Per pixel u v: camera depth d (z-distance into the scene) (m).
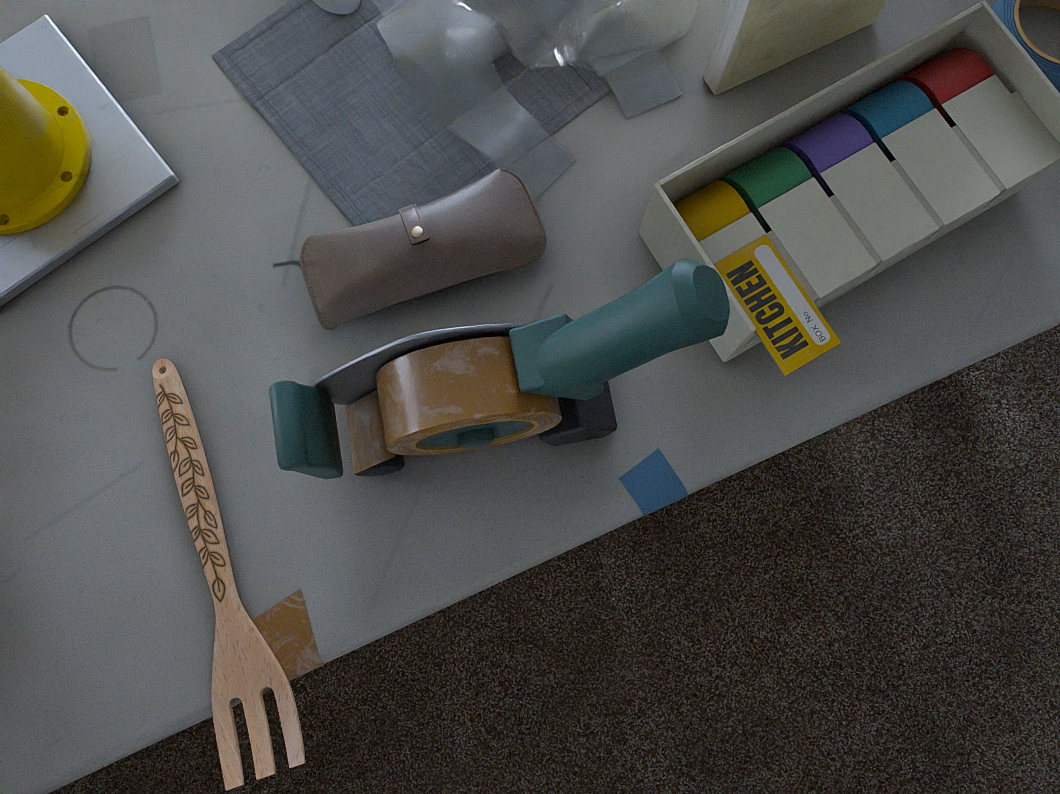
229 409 0.609
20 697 0.567
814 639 1.288
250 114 0.660
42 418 0.608
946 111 0.590
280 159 0.652
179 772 1.248
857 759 1.250
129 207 0.631
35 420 0.608
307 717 1.269
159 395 0.596
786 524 1.324
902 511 1.327
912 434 1.356
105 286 0.630
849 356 0.616
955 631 1.290
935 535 1.320
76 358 0.618
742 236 0.570
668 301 0.390
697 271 0.390
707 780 1.249
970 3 0.679
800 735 1.257
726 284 0.540
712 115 0.659
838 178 0.579
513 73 0.665
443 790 1.242
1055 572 1.306
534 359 0.471
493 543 0.588
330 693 1.273
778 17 0.591
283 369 0.615
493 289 0.628
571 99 0.660
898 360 0.616
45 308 0.626
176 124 0.658
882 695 1.269
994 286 0.628
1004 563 1.316
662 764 1.248
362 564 0.585
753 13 0.569
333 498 0.595
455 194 0.615
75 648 0.573
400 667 1.279
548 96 0.661
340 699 1.269
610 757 1.251
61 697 0.567
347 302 0.599
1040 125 0.588
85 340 0.621
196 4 0.681
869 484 1.338
